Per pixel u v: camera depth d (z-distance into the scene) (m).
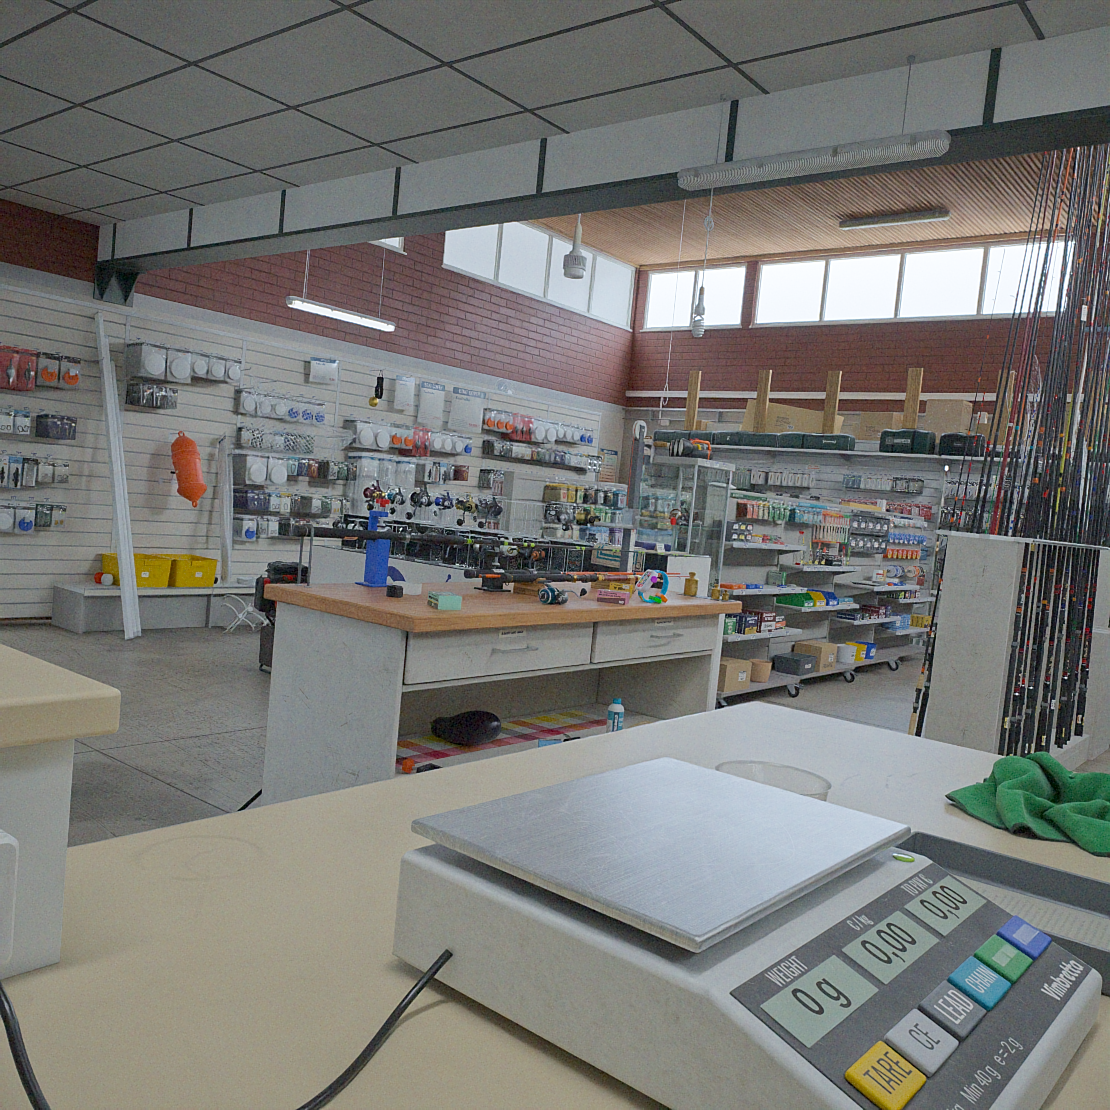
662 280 14.789
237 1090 0.455
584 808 0.630
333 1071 0.477
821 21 3.960
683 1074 0.451
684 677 3.662
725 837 0.600
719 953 0.481
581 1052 0.489
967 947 0.559
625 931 0.496
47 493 6.816
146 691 5.186
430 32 4.382
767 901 0.507
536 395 13.459
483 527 5.204
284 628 2.683
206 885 0.674
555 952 0.500
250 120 5.693
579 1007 0.490
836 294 13.087
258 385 8.006
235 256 7.822
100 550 7.149
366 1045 0.501
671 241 13.434
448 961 0.549
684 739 1.241
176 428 7.498
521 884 0.543
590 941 0.487
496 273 12.633
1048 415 4.440
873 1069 0.422
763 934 0.508
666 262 14.596
